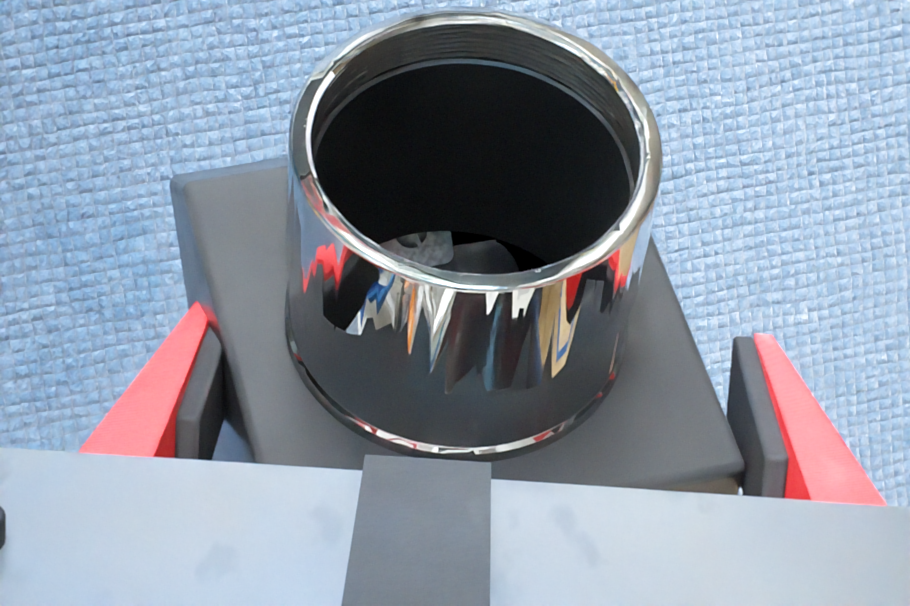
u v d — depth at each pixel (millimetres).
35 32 300
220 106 309
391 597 128
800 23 330
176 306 313
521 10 318
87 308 310
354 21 312
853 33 332
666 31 324
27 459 147
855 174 337
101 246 309
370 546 134
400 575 131
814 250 338
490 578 135
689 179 330
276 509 142
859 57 333
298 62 311
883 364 345
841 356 343
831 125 334
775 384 230
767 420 223
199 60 307
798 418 220
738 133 331
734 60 328
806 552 141
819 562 140
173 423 214
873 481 349
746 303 337
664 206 330
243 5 307
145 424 208
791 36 330
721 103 329
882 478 349
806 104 333
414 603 127
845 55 333
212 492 144
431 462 148
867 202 339
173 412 213
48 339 309
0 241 305
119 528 138
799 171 335
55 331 309
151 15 304
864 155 337
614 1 321
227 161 311
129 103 306
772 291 337
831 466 209
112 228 309
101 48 303
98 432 205
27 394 310
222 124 310
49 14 300
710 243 333
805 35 330
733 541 142
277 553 136
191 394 220
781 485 216
